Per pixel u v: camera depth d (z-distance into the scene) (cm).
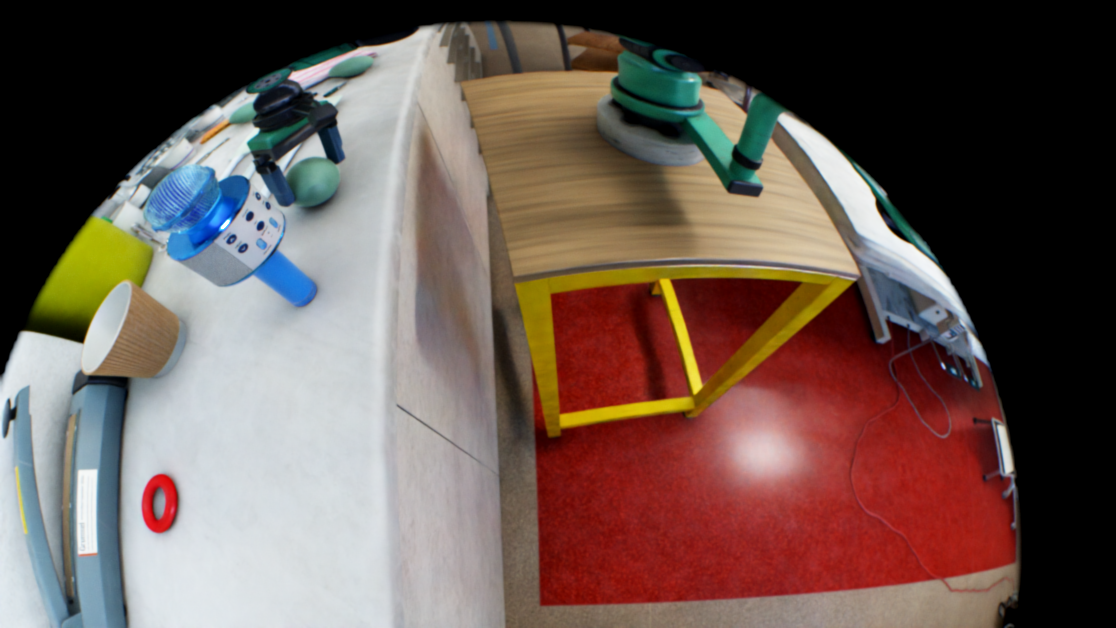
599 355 127.6
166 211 14.5
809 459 119.2
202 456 37.2
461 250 79.0
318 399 35.1
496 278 130.7
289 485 35.7
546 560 132.8
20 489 24.1
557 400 89.9
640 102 26.9
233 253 21.4
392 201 33.9
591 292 126.7
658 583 128.5
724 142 26.9
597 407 128.6
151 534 38.8
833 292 40.0
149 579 39.1
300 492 35.6
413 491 51.3
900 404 110.6
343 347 34.6
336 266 34.4
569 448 130.4
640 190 37.1
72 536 33.0
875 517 115.6
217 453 36.9
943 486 108.1
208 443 37.0
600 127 35.4
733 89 85.4
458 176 75.5
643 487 127.8
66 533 32.9
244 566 36.8
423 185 51.9
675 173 36.2
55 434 32.8
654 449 126.8
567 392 129.6
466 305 83.4
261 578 36.6
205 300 36.8
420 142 48.3
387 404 35.6
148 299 29.4
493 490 110.5
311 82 32.6
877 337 106.4
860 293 109.7
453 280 72.2
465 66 74.9
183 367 37.4
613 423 128.2
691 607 127.3
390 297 35.2
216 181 16.3
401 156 34.1
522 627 134.7
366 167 33.6
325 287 34.6
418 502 53.1
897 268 53.5
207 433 37.0
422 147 49.5
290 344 35.3
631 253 37.9
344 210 34.1
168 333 33.9
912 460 111.1
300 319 35.1
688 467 125.6
